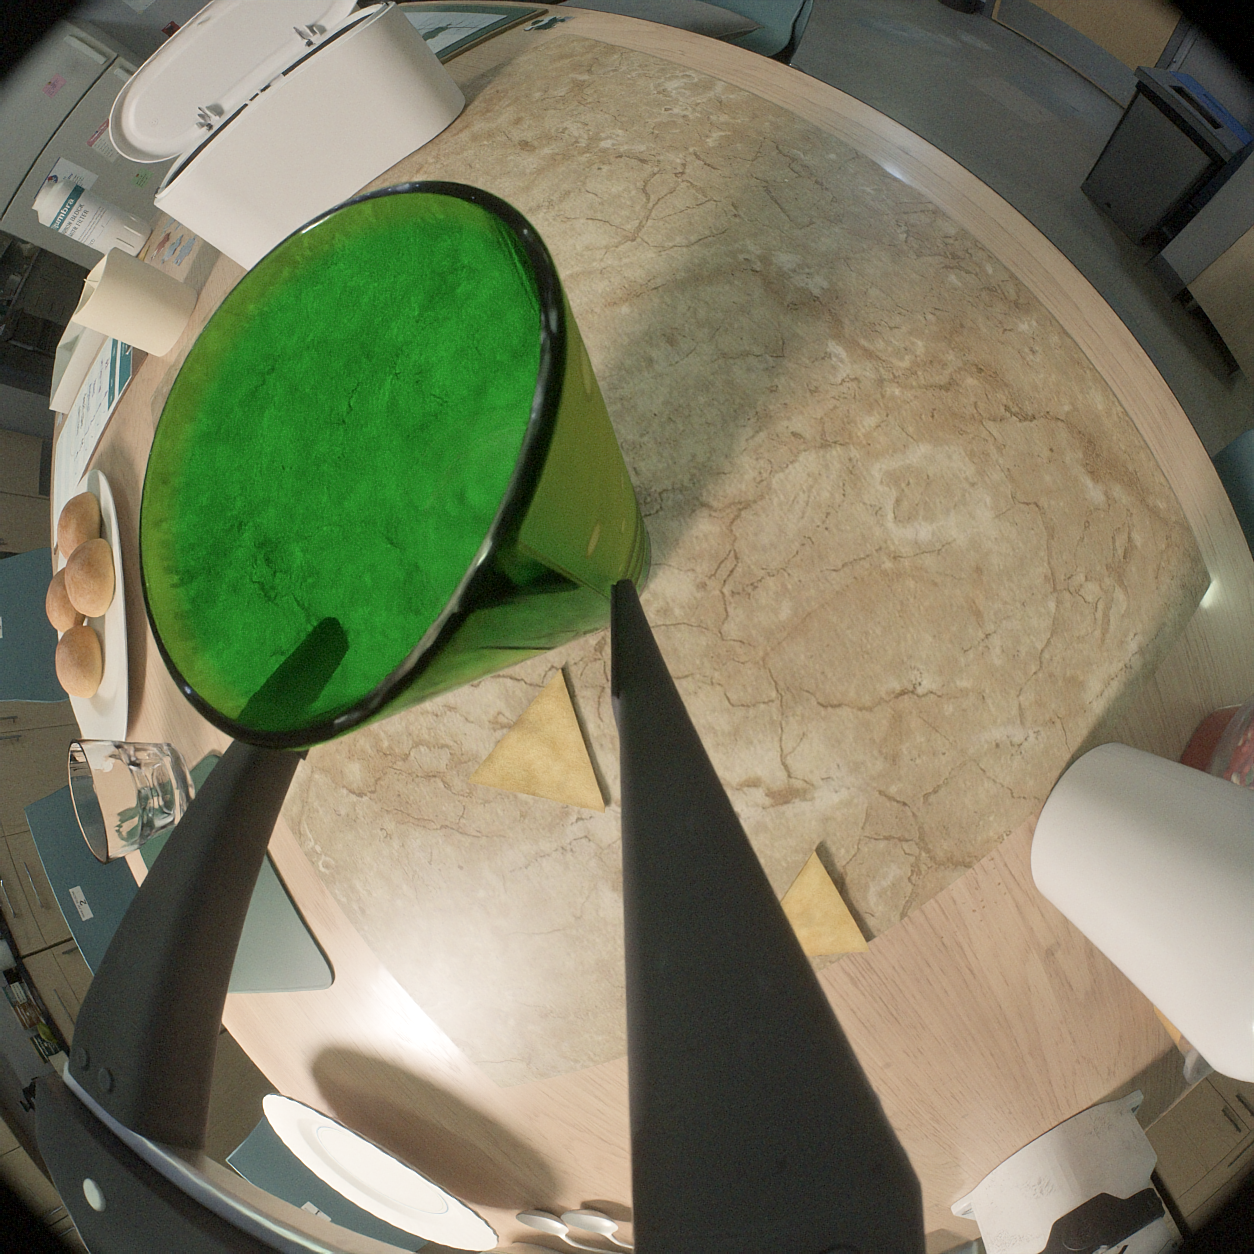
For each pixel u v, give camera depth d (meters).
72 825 0.384
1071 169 0.659
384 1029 0.230
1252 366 0.438
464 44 0.225
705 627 0.191
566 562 0.070
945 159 0.162
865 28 0.768
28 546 1.296
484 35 0.223
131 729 0.285
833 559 0.182
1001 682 0.167
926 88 0.755
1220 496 0.132
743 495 0.188
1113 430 0.150
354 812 0.225
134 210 0.811
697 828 0.058
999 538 0.167
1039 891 0.160
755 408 0.187
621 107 0.199
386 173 0.233
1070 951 0.152
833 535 0.181
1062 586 0.160
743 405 0.188
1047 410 0.159
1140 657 0.149
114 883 0.404
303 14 0.093
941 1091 0.162
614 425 0.198
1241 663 0.128
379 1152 0.182
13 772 0.867
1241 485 0.235
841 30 0.792
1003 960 0.162
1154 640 0.147
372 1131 0.242
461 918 0.213
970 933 0.167
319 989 0.237
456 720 0.212
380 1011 0.229
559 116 0.207
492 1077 0.212
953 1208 0.138
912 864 0.173
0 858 0.627
